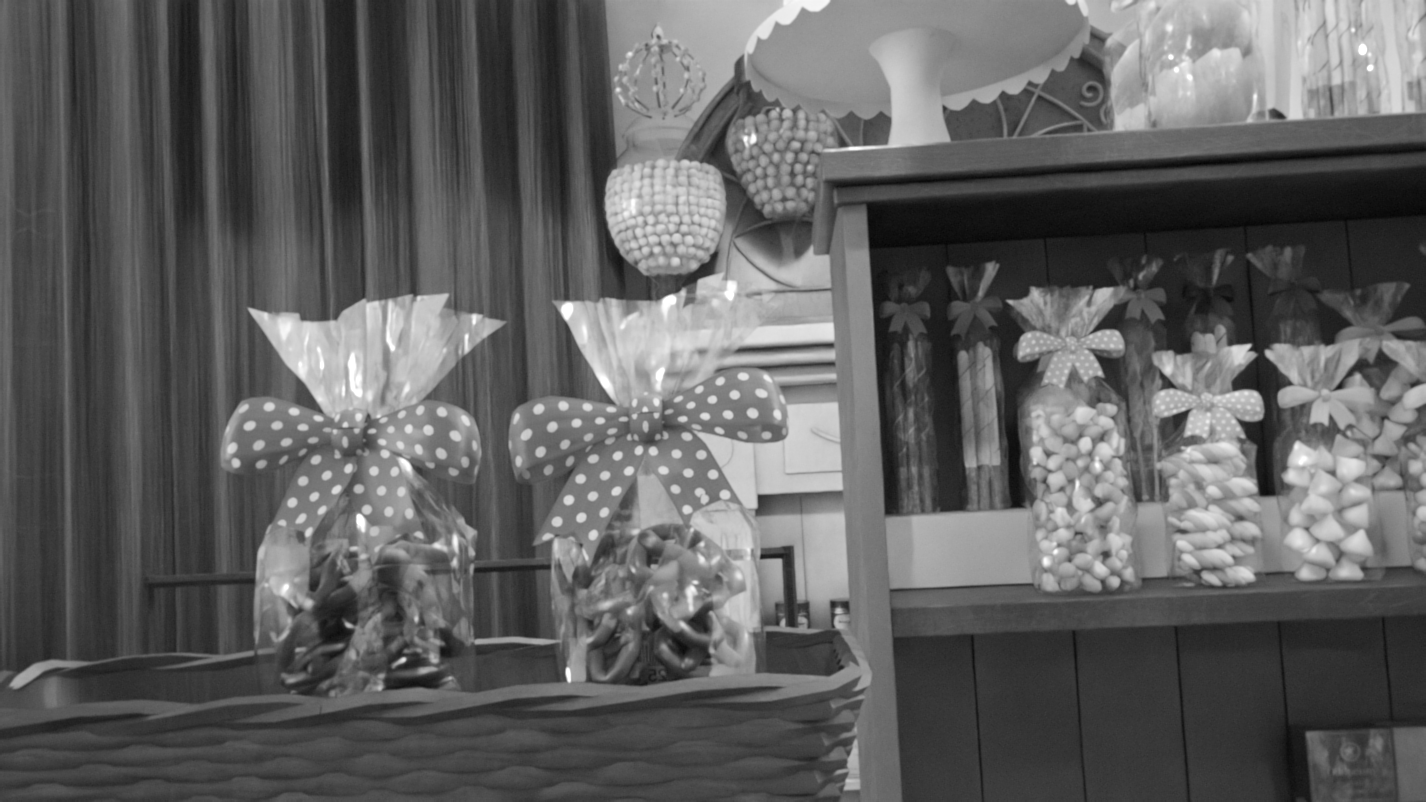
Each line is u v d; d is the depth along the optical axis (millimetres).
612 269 2310
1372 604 1052
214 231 2349
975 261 1384
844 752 353
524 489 2333
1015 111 2411
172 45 2367
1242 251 1368
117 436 2382
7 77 2394
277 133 2380
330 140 2329
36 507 2358
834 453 2304
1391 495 1220
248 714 349
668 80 2475
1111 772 1331
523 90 2343
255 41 2417
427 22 2369
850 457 1188
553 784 350
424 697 347
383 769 349
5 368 2356
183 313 2346
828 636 450
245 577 506
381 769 349
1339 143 1055
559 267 2338
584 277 2310
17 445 2348
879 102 1442
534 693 344
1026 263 1381
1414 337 1349
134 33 2402
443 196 2354
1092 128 2389
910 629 1073
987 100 1406
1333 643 1328
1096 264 1376
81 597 2320
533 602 2310
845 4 1143
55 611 2364
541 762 348
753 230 2422
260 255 2393
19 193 2384
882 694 1064
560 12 2383
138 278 2375
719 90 2420
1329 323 1356
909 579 1241
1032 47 1283
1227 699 1330
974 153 1073
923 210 1210
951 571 1239
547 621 2283
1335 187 1200
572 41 2332
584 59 2305
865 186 1091
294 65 2388
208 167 2381
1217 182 1083
